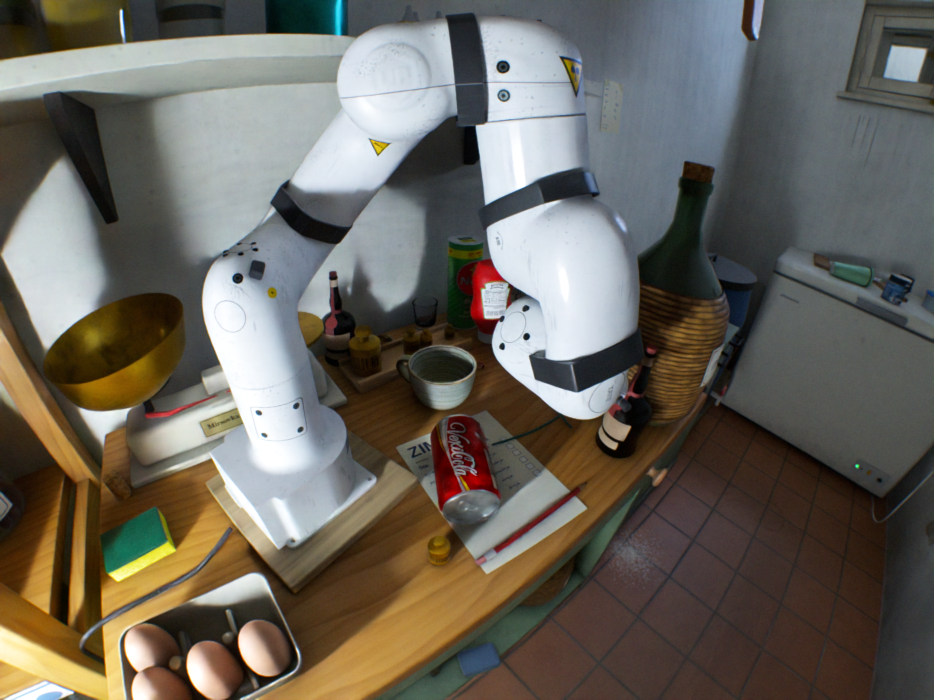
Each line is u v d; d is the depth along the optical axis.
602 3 0.712
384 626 0.299
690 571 1.051
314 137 0.522
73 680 0.220
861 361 1.119
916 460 0.973
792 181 1.561
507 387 0.614
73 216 0.354
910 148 1.032
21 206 0.304
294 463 0.349
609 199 1.082
